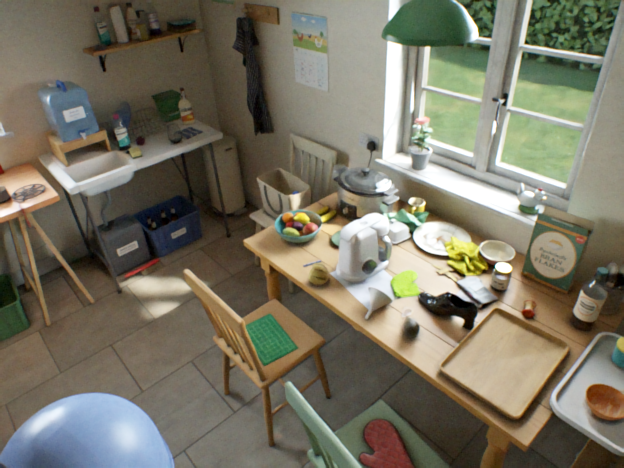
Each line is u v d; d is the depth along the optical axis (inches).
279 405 85.51
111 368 104.52
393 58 91.29
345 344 106.43
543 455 82.50
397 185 102.65
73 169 113.79
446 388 61.72
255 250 89.60
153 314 117.99
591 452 70.00
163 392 98.48
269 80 122.55
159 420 93.00
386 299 72.56
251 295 121.77
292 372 100.90
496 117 83.45
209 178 146.85
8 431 92.64
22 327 114.89
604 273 62.80
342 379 98.60
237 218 152.58
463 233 88.41
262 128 133.16
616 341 65.31
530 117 81.07
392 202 90.52
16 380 103.08
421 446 67.31
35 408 96.80
